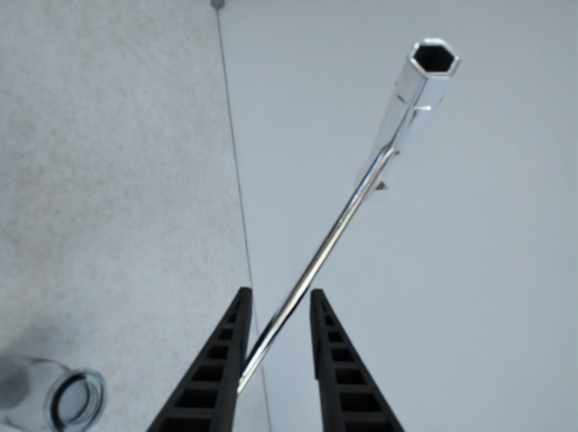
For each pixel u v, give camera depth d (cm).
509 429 45.5
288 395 60.2
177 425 8.6
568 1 41.0
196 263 51.8
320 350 11.5
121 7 45.7
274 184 59.8
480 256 46.4
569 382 42.4
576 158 41.4
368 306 53.4
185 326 48.5
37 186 34.5
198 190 54.0
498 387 45.9
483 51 45.3
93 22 41.9
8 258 31.6
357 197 15.8
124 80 44.8
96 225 39.3
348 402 9.5
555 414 43.2
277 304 60.5
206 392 9.5
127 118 44.5
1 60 33.0
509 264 44.9
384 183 19.6
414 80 13.1
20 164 33.4
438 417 49.4
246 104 61.7
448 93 47.3
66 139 37.5
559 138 42.0
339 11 53.6
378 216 52.2
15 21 34.4
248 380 13.2
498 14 44.3
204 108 57.5
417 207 49.7
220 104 61.3
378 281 52.6
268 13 59.1
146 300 43.7
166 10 52.7
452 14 46.7
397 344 51.6
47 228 34.8
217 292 54.9
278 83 58.8
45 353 33.3
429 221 49.1
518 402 44.9
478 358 46.9
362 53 52.3
